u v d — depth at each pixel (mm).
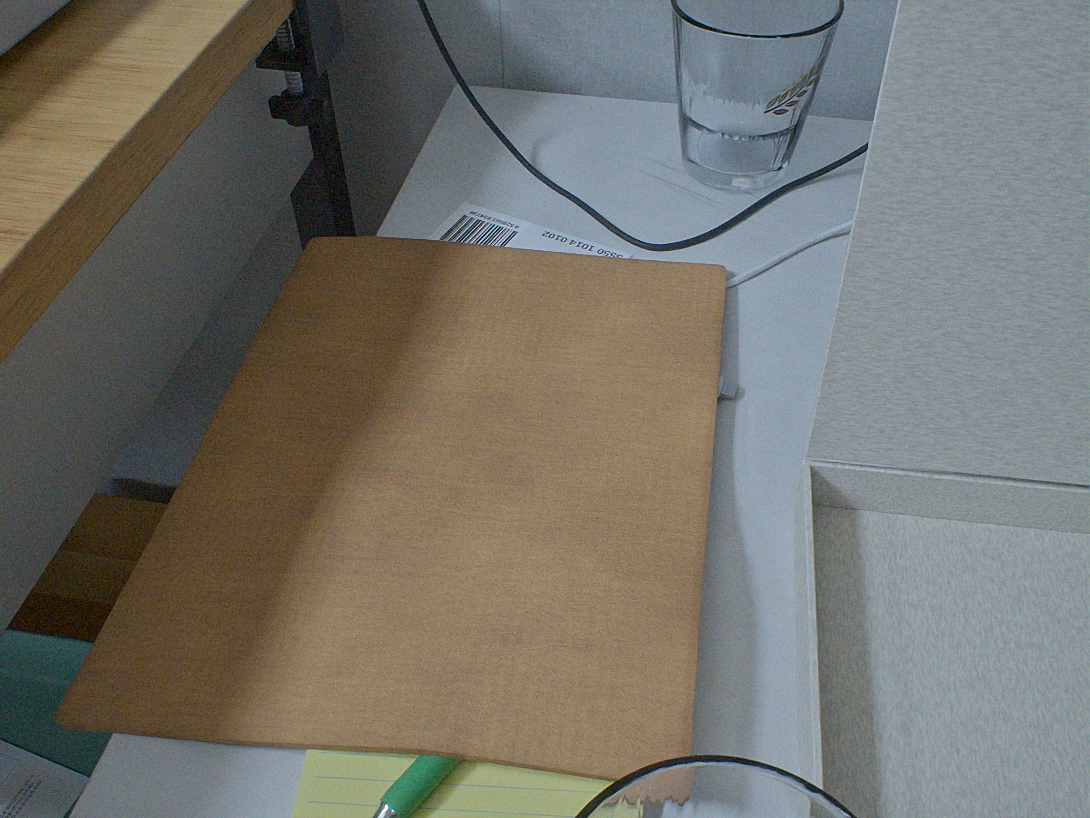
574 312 485
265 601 373
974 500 390
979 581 380
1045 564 385
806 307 494
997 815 319
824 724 341
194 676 355
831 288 504
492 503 396
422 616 357
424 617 356
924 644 362
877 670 355
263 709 341
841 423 375
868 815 320
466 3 627
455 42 647
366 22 650
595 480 406
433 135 608
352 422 438
